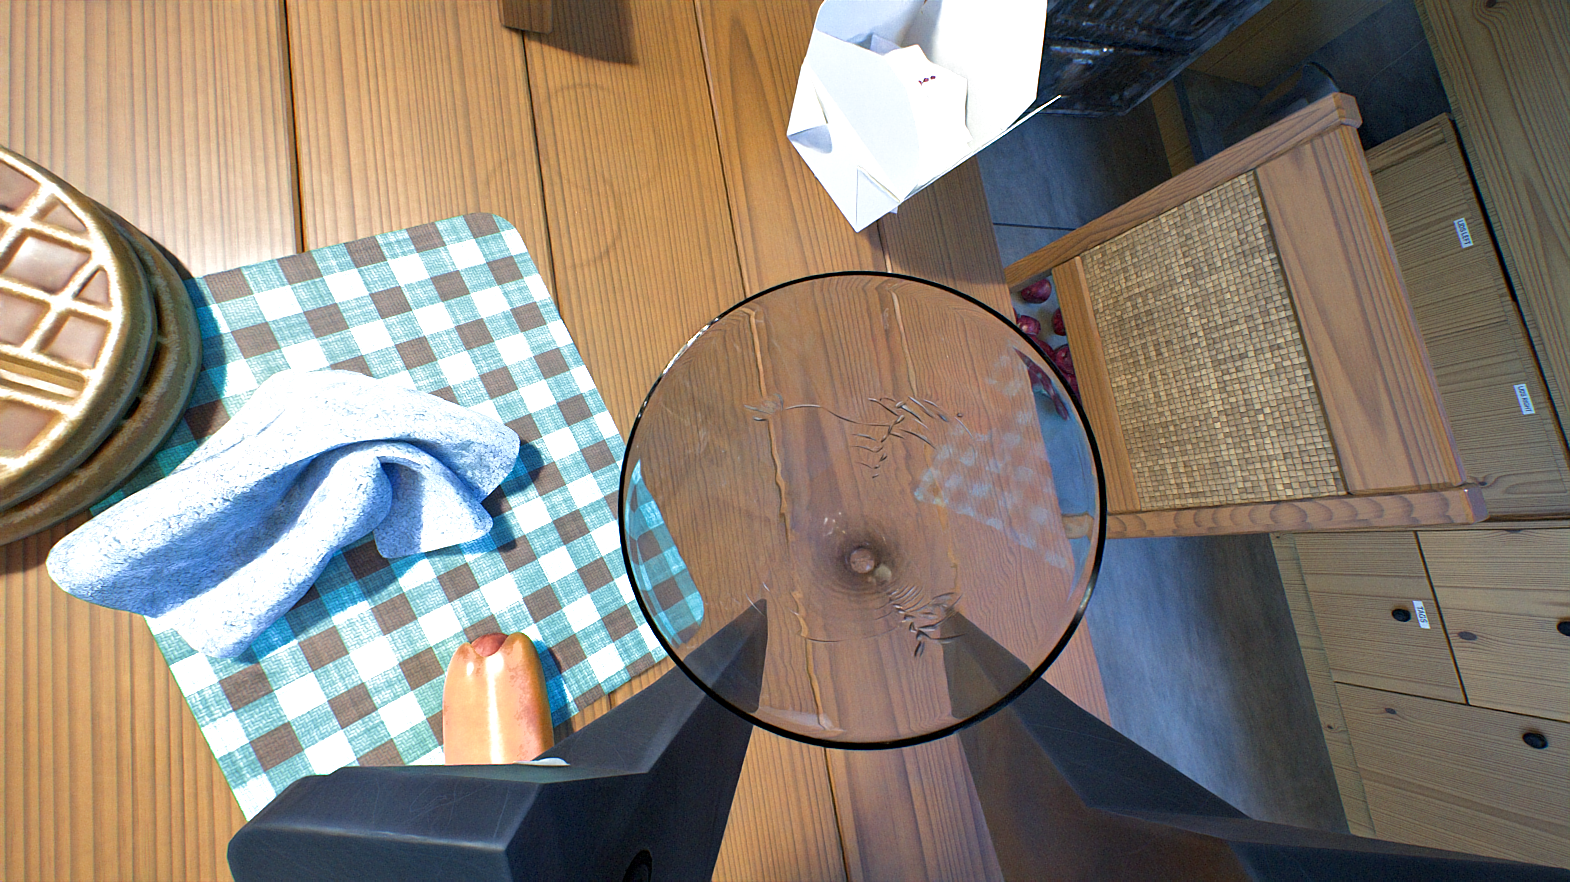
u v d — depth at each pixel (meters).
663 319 0.352
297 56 0.301
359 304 0.289
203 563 0.239
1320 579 1.582
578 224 0.342
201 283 0.266
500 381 0.308
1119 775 0.064
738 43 0.412
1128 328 0.668
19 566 0.229
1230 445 0.589
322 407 0.241
